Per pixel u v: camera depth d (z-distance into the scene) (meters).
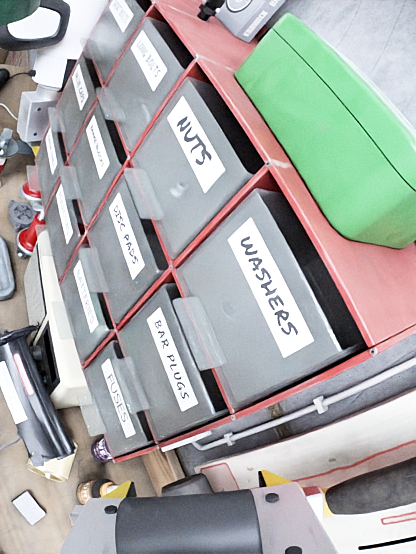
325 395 0.350
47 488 0.463
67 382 0.440
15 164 0.742
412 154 0.146
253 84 0.215
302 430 0.371
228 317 0.243
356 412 0.298
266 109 0.208
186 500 0.124
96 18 0.413
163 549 0.105
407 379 0.288
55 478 0.468
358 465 0.280
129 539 0.107
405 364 0.281
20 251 0.624
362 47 0.292
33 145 0.529
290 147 0.196
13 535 0.390
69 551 0.108
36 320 0.527
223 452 0.464
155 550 0.105
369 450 0.273
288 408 0.384
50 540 0.418
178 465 0.526
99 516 0.136
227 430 0.456
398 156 0.150
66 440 0.445
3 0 0.128
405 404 0.252
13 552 0.374
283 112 0.198
